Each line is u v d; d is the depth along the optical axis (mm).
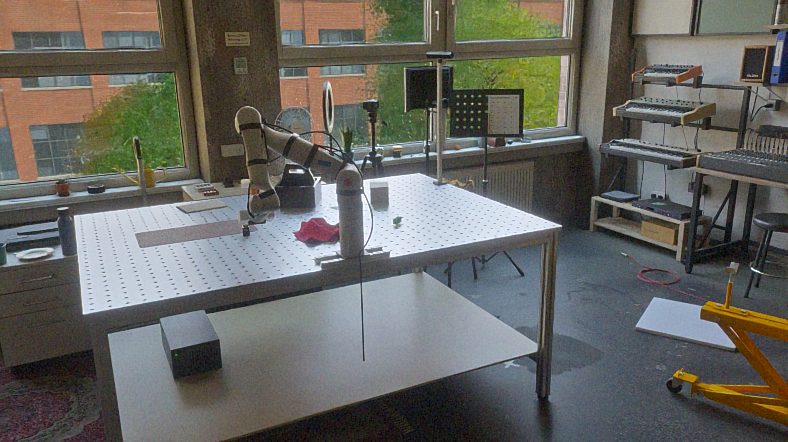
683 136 5229
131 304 2086
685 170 5258
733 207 4821
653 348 3526
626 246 5173
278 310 3523
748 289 4143
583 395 3085
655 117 4871
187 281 2275
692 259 4555
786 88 4467
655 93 5408
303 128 4056
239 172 4206
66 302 3376
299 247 2608
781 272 4576
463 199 3304
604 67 5489
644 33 5341
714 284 4383
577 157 5913
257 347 3111
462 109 4483
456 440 2763
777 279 4453
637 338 3641
